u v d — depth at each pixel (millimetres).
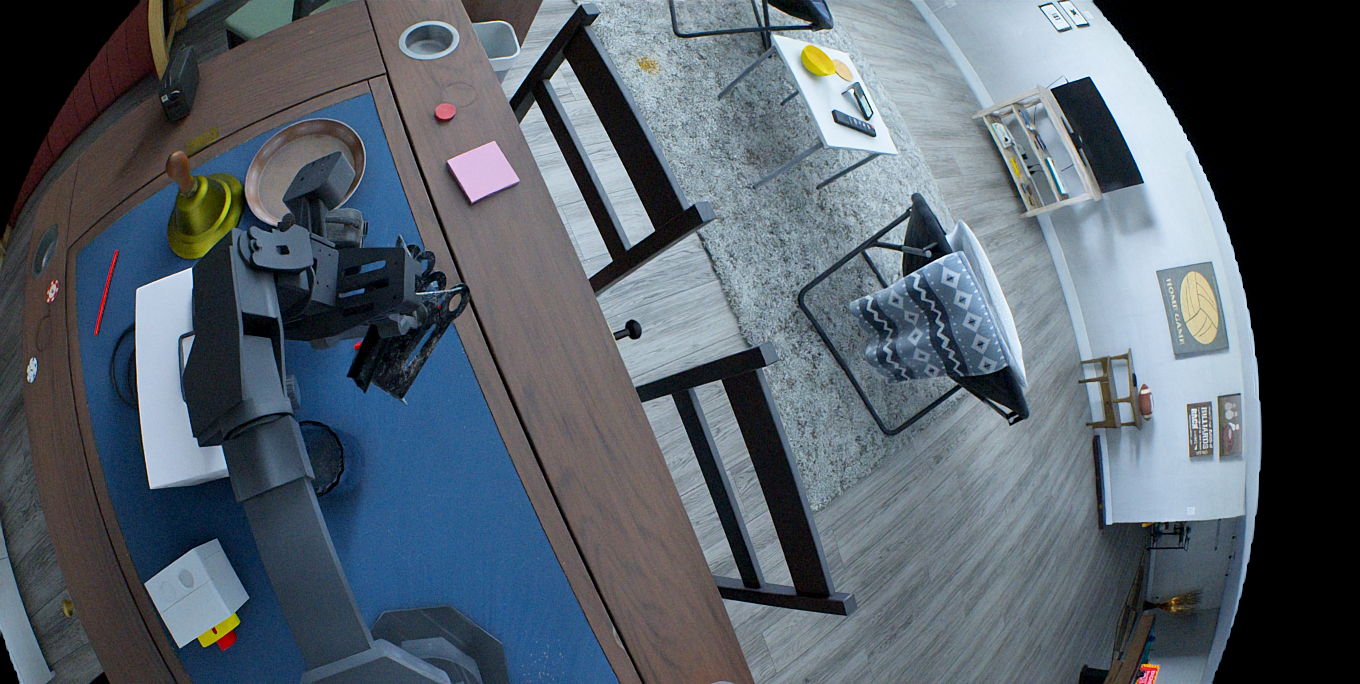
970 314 1204
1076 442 2871
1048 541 2619
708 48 1804
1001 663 2387
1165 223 1707
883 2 2478
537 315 731
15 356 770
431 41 723
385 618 628
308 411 616
